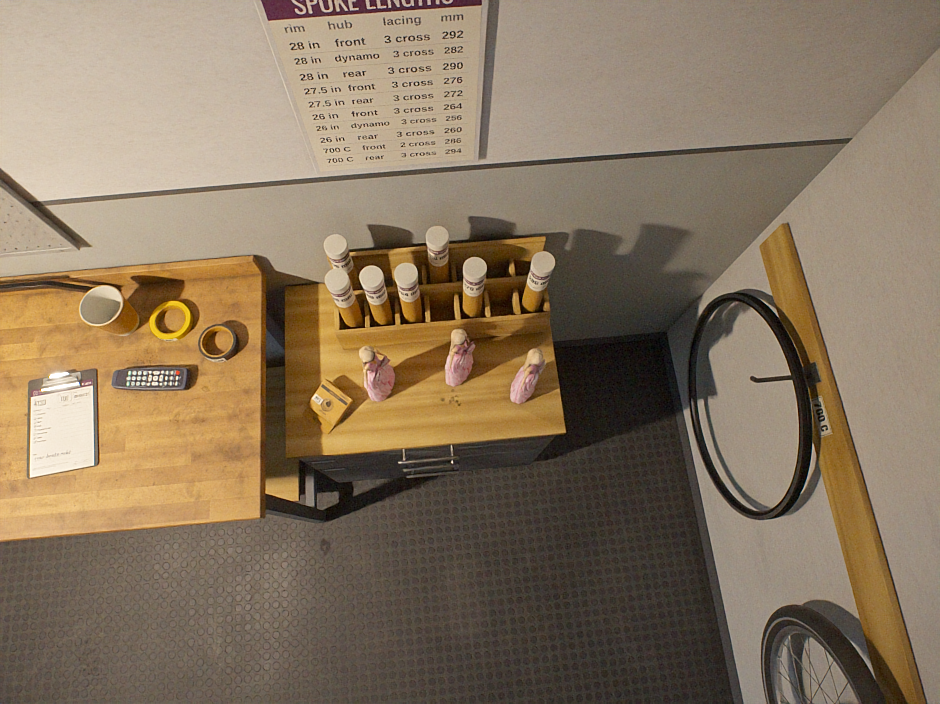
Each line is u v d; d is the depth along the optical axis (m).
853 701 1.393
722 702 2.029
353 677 2.050
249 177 1.185
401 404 1.551
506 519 2.216
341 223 1.380
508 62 0.964
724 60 1.001
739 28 0.938
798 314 1.457
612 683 2.047
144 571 2.152
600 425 2.326
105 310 1.461
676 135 1.185
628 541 2.193
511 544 2.188
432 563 2.167
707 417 2.061
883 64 1.041
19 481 1.367
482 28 0.883
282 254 1.491
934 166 1.047
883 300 1.200
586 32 0.920
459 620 2.108
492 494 2.244
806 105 1.131
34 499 1.355
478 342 1.604
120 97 0.953
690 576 2.156
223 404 1.426
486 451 1.788
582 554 2.179
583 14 0.887
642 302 2.037
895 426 1.197
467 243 1.472
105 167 1.112
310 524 2.207
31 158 1.067
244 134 1.065
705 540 2.158
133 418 1.414
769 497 1.701
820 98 1.115
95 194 1.186
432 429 1.531
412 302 1.401
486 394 1.560
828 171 1.330
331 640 2.086
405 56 0.919
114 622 2.099
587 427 2.324
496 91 1.024
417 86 0.982
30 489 1.362
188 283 1.523
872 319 1.236
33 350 1.465
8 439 1.397
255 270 1.511
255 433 1.405
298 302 1.637
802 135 1.220
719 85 1.058
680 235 1.594
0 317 1.492
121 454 1.388
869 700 1.175
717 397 1.974
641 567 2.165
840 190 1.297
